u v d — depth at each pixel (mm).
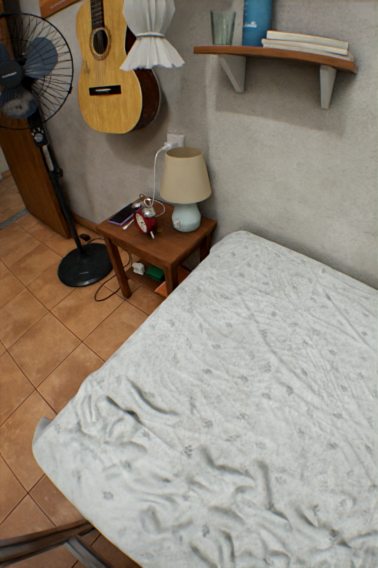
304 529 321
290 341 596
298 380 526
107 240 1016
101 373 540
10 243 1674
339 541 299
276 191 782
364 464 392
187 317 642
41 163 1227
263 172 763
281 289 707
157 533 327
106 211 1476
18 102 647
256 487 381
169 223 974
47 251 1593
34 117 793
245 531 331
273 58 470
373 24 319
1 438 800
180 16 520
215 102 682
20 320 1208
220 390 517
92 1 462
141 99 643
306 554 294
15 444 794
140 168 1069
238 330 617
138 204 835
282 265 775
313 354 570
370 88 426
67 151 1298
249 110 645
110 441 433
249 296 690
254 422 470
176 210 889
